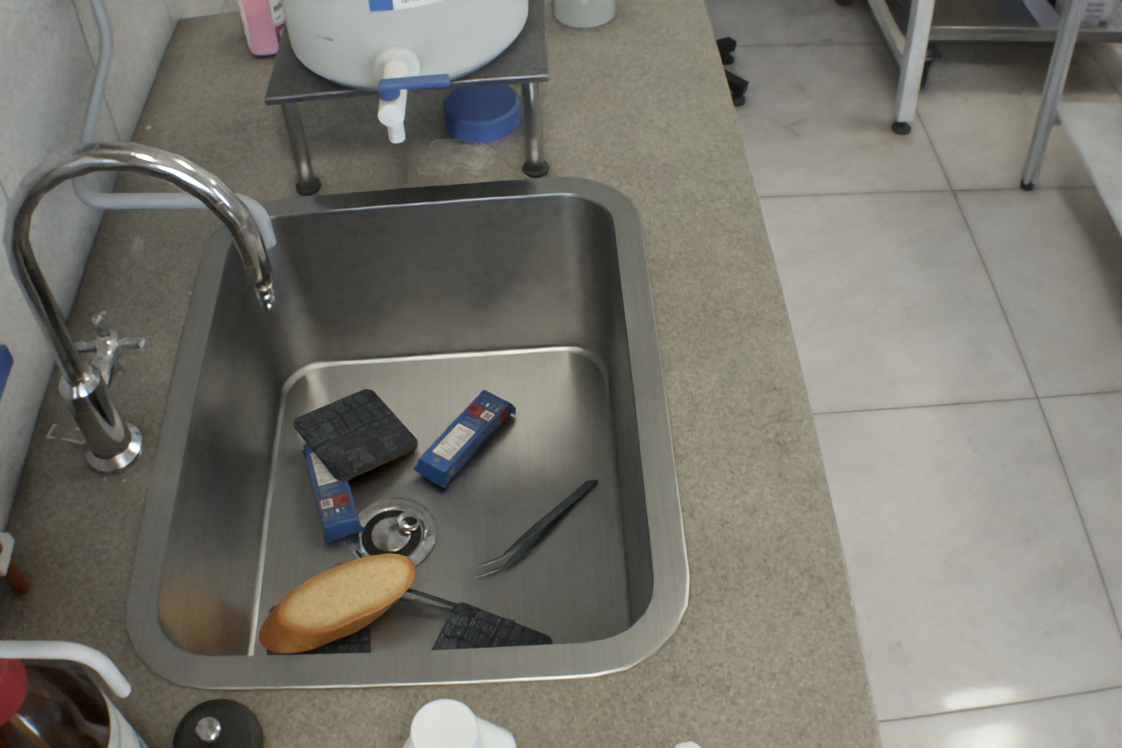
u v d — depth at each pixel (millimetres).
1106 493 1878
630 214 1038
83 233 1033
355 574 999
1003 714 1624
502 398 1167
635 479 907
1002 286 2223
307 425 1115
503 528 1063
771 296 966
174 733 722
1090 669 1659
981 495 1893
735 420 880
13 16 874
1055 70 2170
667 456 857
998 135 2553
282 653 978
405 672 747
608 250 1074
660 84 1178
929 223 2354
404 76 925
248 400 1066
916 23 2331
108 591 797
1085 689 1637
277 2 1213
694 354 927
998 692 1649
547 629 991
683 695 731
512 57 1011
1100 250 2285
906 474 1932
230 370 1016
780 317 950
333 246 1094
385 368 1201
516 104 1125
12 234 697
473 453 1112
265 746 716
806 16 2911
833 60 2768
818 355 2121
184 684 744
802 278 2257
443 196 1066
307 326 1169
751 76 2727
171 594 817
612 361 1129
